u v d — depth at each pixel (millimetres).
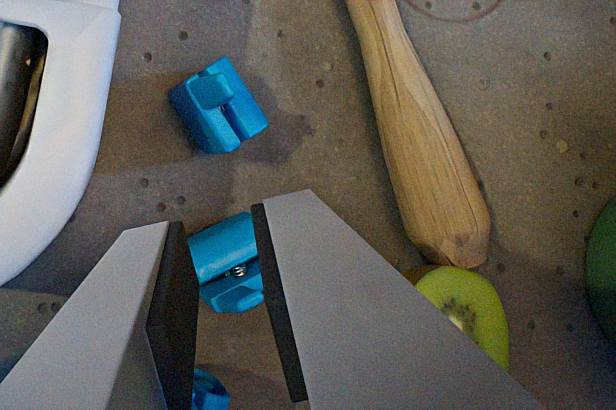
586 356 293
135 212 269
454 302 249
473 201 259
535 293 292
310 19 292
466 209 257
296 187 281
